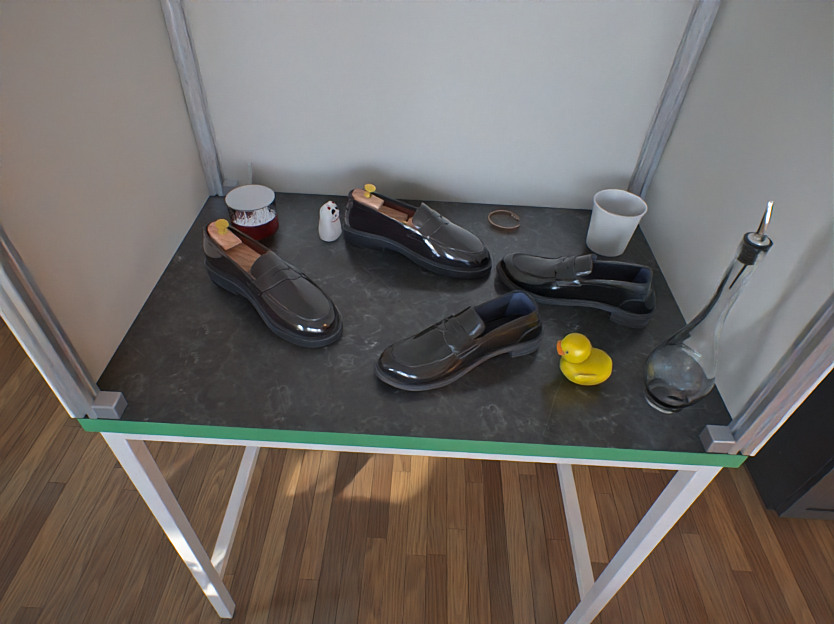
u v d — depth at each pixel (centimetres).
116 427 72.9
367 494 159.2
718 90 84.2
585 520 156.0
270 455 167.5
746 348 73.6
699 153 88.9
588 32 91.2
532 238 106.6
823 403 139.0
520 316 84.7
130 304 84.0
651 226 105.7
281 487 159.8
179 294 90.4
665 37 91.3
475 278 96.6
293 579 140.9
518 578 143.4
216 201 111.8
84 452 165.6
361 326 86.5
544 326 88.2
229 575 141.0
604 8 88.6
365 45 94.1
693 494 81.2
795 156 66.0
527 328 79.4
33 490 156.0
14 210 58.8
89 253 72.8
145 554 144.1
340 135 105.9
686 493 81.1
